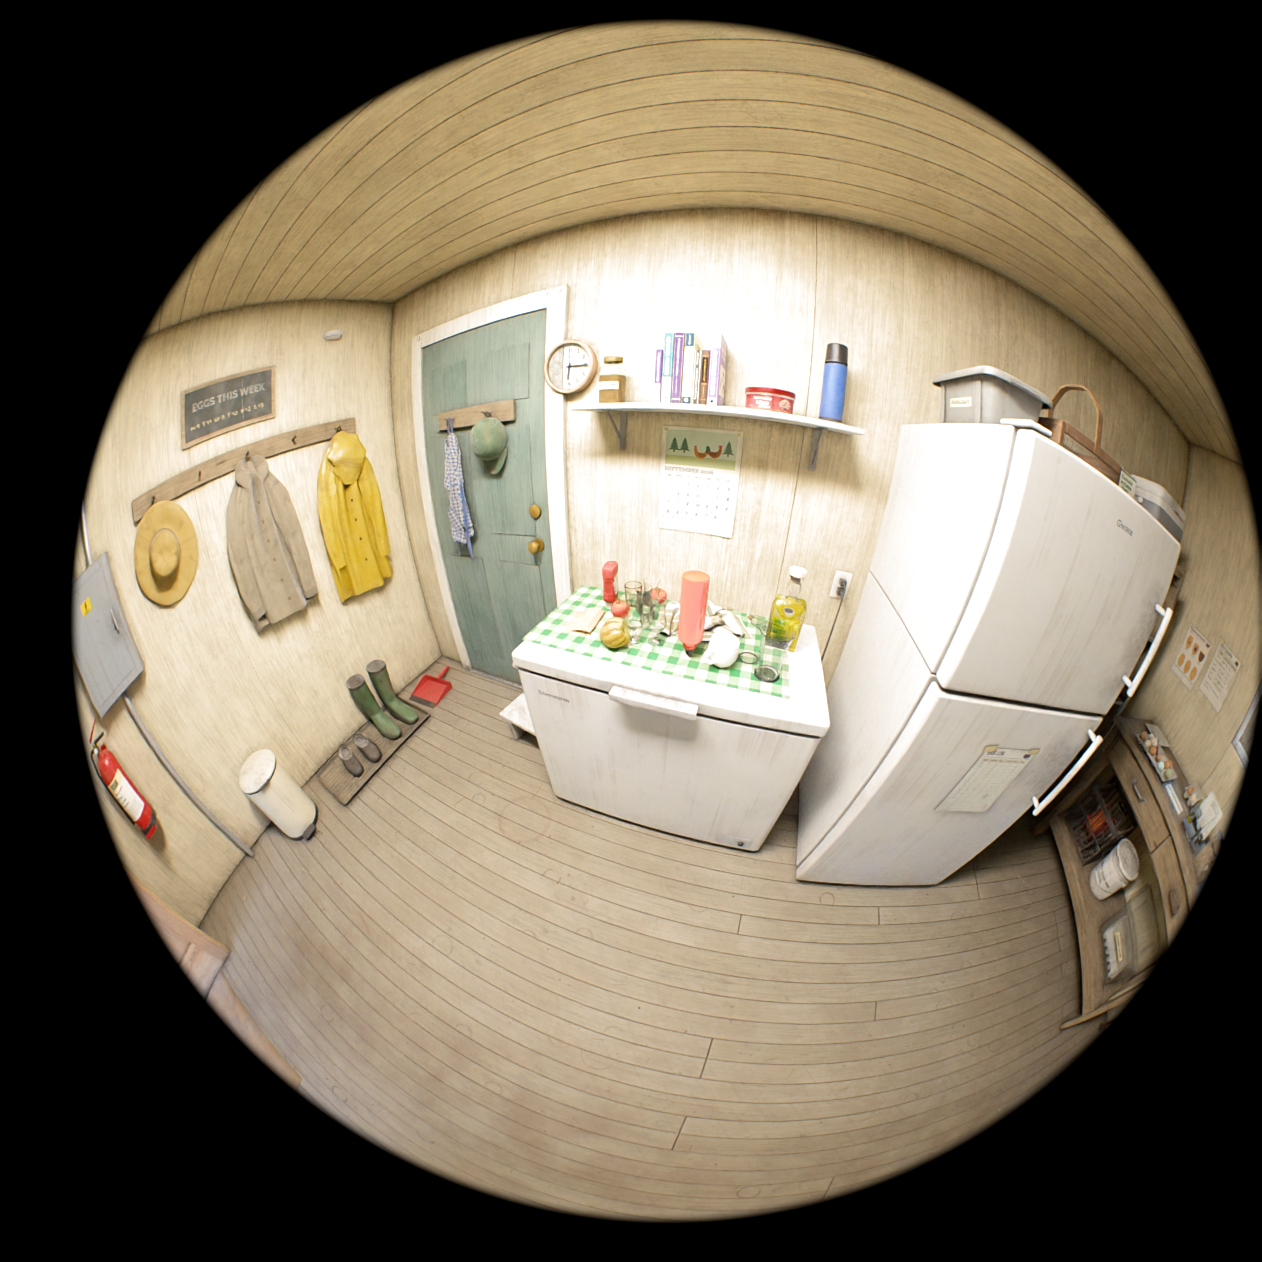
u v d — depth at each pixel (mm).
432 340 1116
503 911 960
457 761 1541
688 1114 330
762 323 893
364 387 1150
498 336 1079
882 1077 319
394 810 1213
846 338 838
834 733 1224
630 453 1251
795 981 773
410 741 1587
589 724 1071
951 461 597
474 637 1992
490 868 1104
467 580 1774
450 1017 525
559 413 1203
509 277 942
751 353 960
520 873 1113
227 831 526
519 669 1043
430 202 391
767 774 972
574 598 1326
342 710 1437
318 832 954
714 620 1161
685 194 600
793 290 799
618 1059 525
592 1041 577
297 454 923
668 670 984
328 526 1158
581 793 1332
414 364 1195
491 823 1286
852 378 905
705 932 973
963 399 581
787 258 736
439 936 795
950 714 598
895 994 628
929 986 605
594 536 1467
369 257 537
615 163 424
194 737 483
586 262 878
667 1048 574
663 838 1326
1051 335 470
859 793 868
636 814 1298
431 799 1321
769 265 768
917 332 736
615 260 860
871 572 1150
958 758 644
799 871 1107
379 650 1699
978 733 597
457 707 1867
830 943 887
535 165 376
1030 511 371
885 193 360
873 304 739
